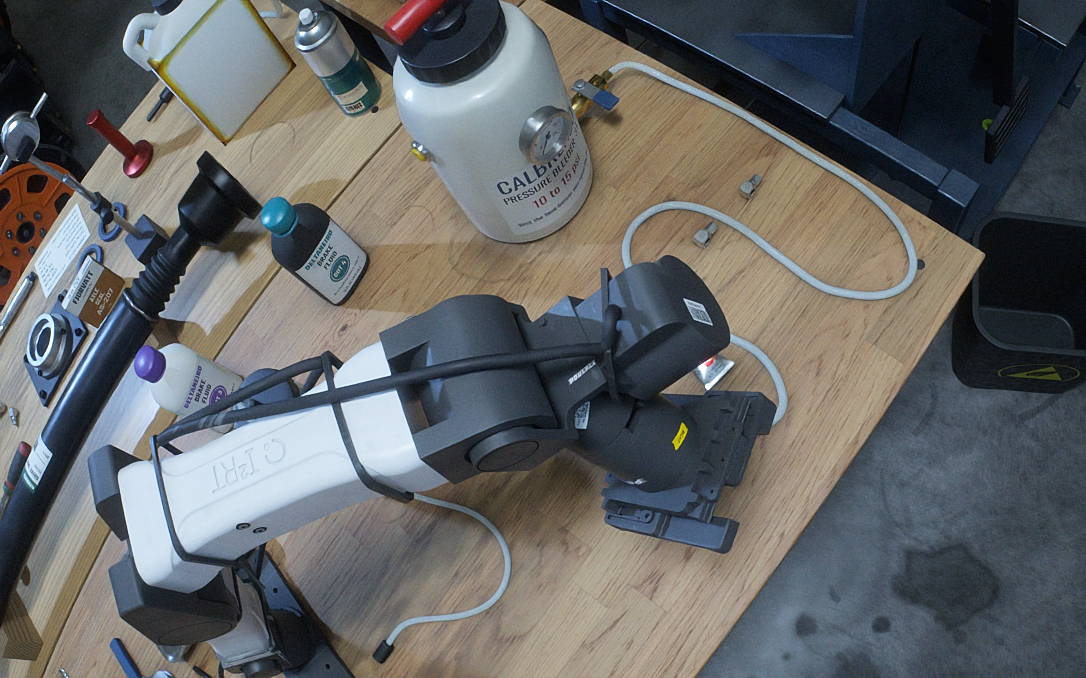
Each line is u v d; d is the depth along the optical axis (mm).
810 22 977
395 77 618
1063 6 992
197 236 767
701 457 465
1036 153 1884
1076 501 1582
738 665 1482
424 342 346
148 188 925
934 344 1714
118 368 720
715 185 836
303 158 927
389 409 332
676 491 462
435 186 845
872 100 1644
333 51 829
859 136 928
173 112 975
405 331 347
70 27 2279
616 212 827
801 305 787
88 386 689
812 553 1562
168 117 972
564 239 817
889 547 1562
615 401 399
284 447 319
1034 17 983
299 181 914
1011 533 1564
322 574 691
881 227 816
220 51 838
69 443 676
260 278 865
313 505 333
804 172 840
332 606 680
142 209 913
